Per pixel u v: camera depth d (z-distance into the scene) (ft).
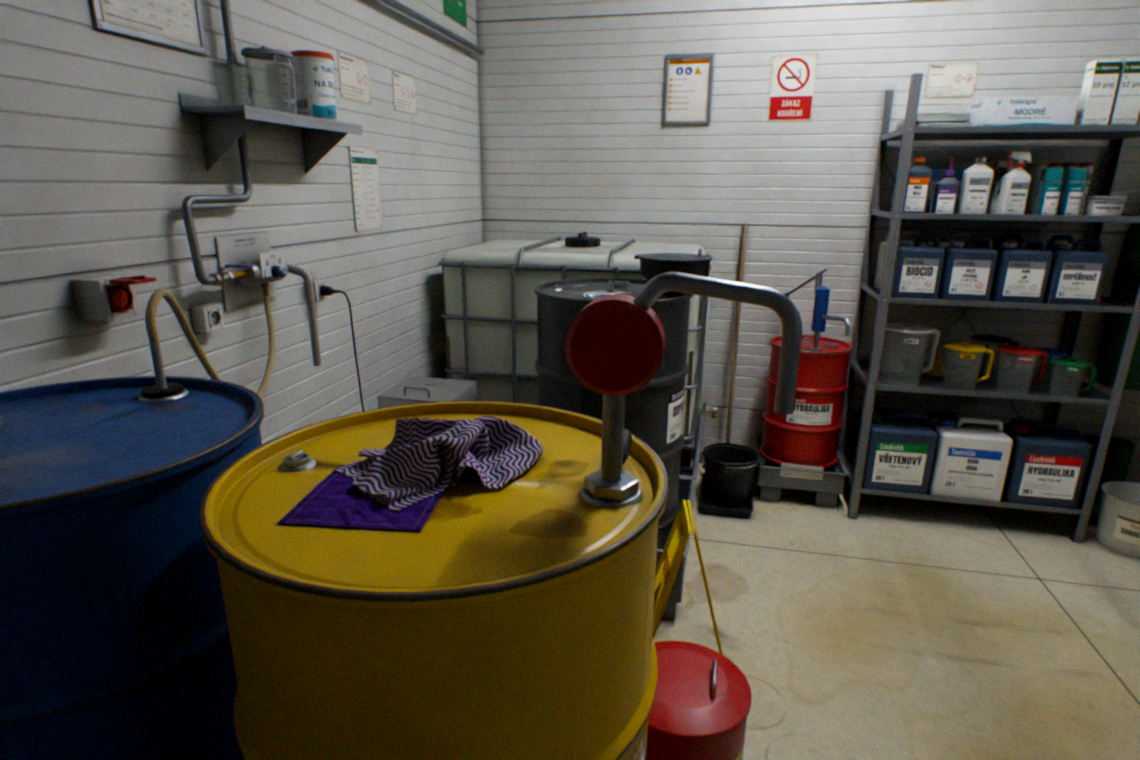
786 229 11.260
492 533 2.484
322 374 7.667
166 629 3.077
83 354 4.744
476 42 11.462
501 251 9.810
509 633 2.170
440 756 2.244
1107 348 10.424
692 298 9.270
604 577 2.350
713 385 12.308
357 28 7.852
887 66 10.275
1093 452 10.722
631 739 2.693
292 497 2.757
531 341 9.955
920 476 10.302
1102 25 9.559
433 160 10.135
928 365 10.258
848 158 10.751
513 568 2.258
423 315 10.188
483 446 3.014
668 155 11.342
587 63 11.214
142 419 3.652
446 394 8.575
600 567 2.319
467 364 10.202
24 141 4.241
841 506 11.085
